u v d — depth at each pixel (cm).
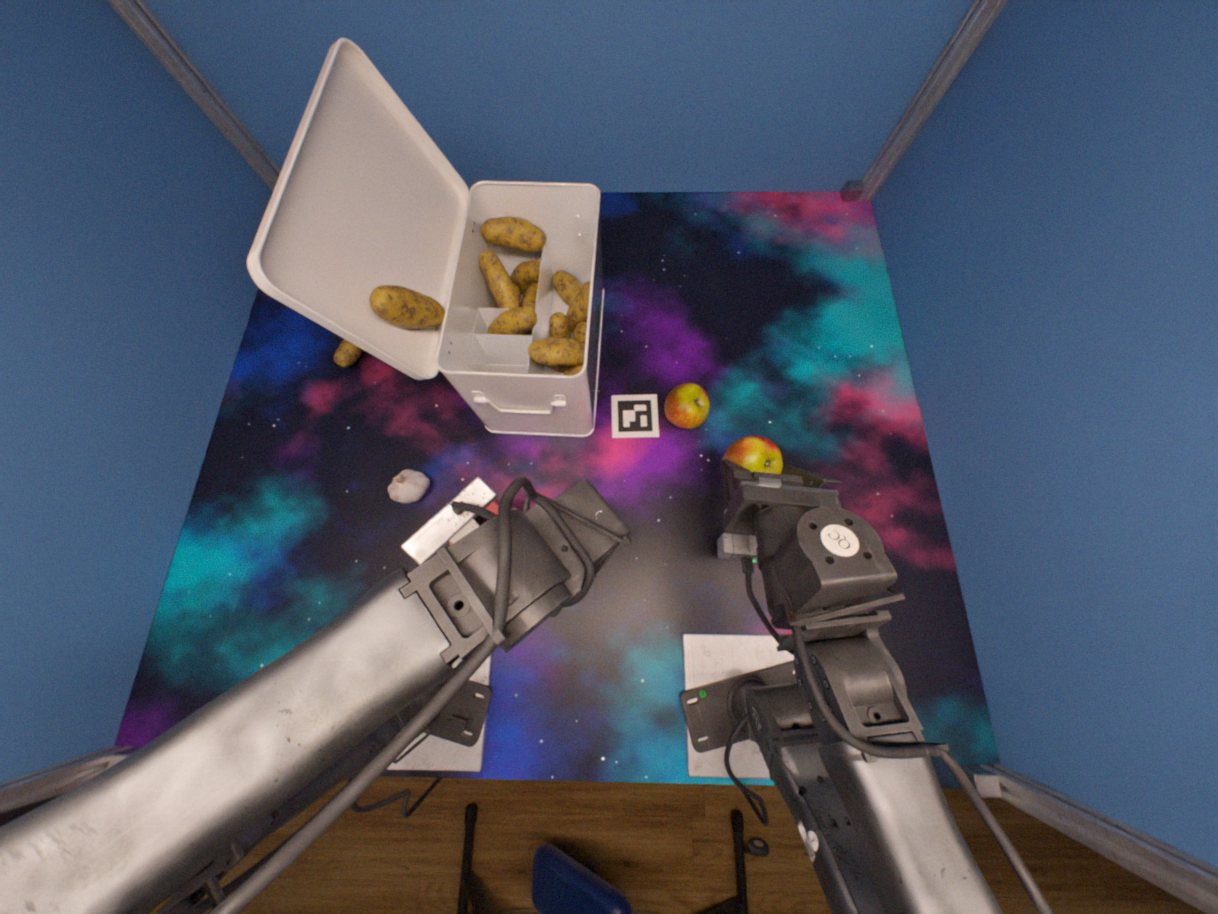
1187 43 35.0
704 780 51.7
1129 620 38.8
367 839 123.8
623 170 76.3
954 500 59.1
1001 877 118.5
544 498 27.3
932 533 60.2
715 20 55.6
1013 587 50.2
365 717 16.8
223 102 65.4
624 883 119.7
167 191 59.8
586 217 60.5
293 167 37.4
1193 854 34.3
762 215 78.4
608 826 123.8
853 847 31.0
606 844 122.5
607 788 126.7
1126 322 39.2
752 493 38.5
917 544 59.8
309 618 58.2
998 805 123.6
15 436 44.8
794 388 67.5
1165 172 36.5
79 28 49.7
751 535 44.9
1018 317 49.9
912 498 61.8
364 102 44.7
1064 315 44.7
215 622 58.3
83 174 50.3
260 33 57.4
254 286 74.6
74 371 49.7
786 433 65.2
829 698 28.3
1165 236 36.5
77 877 13.2
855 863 30.2
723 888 118.9
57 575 48.3
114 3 52.4
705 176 77.2
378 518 62.3
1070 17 44.2
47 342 47.3
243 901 12.5
